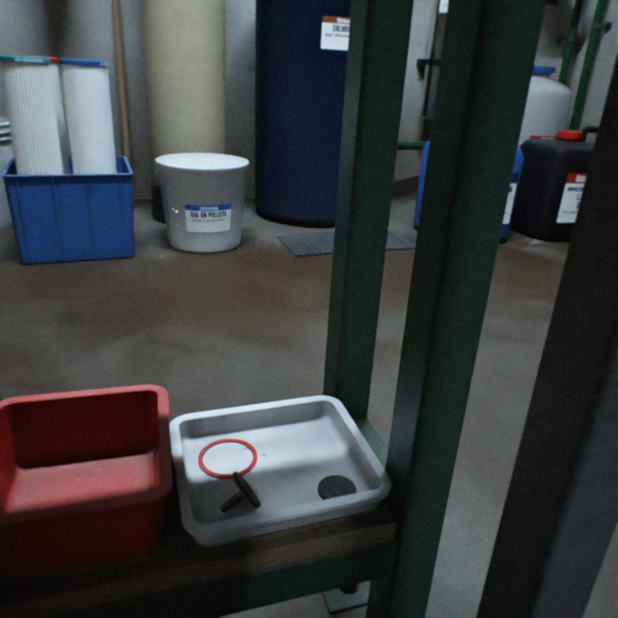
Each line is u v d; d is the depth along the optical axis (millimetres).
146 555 359
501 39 279
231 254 1603
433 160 325
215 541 368
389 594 436
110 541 343
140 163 2090
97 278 1374
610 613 583
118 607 352
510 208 1804
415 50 2239
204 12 1622
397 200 2400
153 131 1767
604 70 2320
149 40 1656
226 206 1549
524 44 284
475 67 282
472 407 931
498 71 286
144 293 1303
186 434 468
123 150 2054
